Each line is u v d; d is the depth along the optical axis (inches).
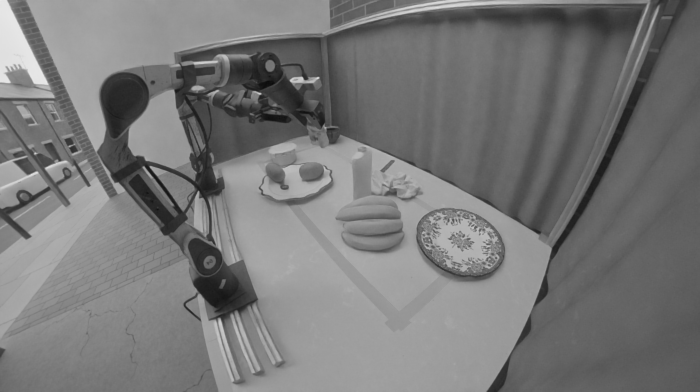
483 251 18.40
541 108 15.11
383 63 32.20
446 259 17.66
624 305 3.24
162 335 29.97
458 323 12.95
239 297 14.32
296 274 17.90
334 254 19.95
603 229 7.91
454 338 11.96
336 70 43.49
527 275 15.25
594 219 9.36
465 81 22.15
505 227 21.51
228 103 20.48
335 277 17.68
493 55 16.99
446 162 30.34
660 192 3.37
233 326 12.90
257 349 11.60
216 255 11.97
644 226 3.89
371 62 34.09
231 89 35.66
